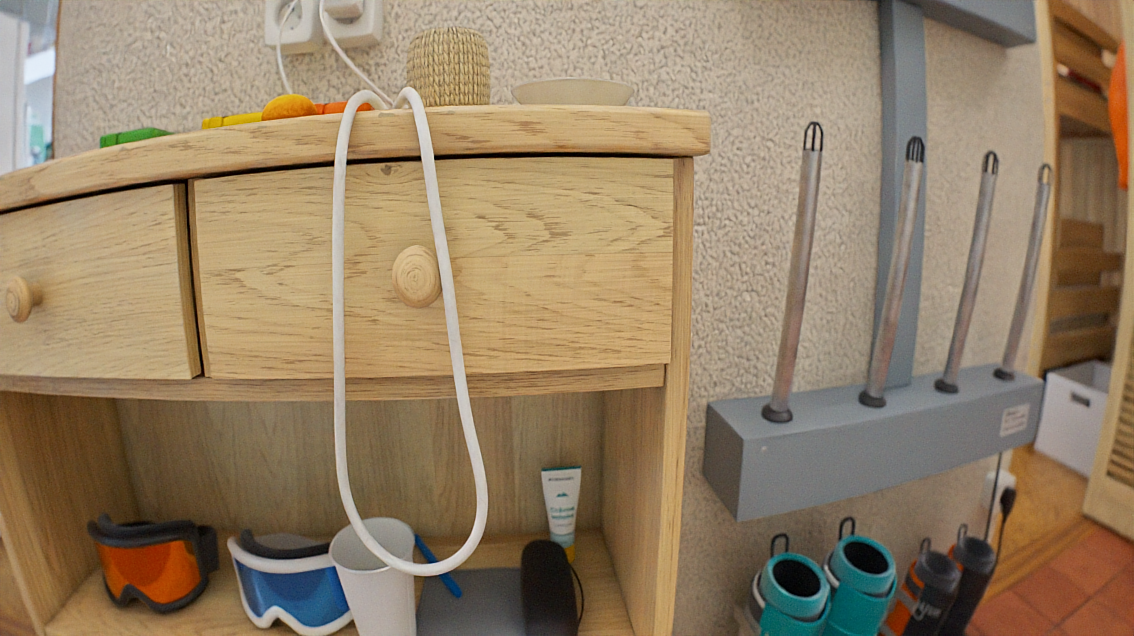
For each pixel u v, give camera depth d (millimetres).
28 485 377
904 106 649
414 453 653
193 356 338
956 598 701
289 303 336
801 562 654
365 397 372
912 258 687
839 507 784
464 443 660
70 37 493
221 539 607
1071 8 1353
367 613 439
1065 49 1371
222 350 333
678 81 640
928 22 677
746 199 677
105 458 539
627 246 364
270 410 616
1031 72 724
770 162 674
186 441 603
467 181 342
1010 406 668
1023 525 1144
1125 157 1050
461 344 358
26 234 287
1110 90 1100
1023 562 1001
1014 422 676
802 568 653
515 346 364
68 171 282
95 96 518
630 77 631
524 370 367
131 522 527
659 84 637
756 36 644
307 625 467
